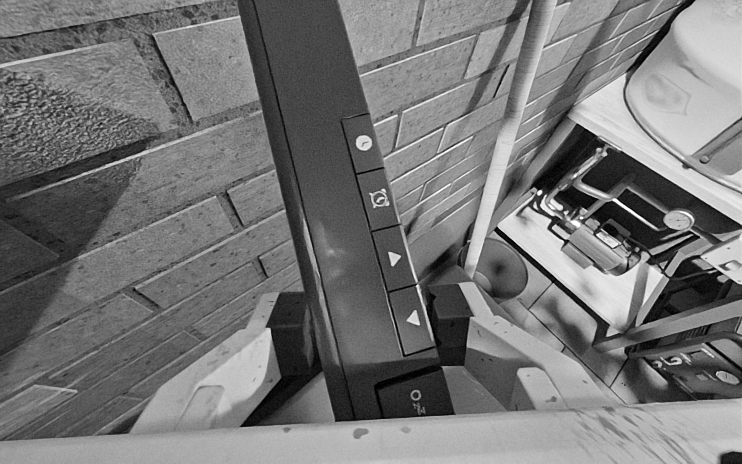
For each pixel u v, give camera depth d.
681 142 0.784
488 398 0.409
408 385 0.073
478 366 0.079
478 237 0.671
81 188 0.201
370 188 0.079
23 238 0.199
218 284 0.380
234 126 0.241
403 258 0.077
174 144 0.220
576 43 0.600
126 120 0.191
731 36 0.669
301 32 0.084
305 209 0.077
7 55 0.143
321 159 0.079
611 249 1.182
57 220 0.205
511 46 0.438
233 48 0.203
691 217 0.791
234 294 0.422
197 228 0.293
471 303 0.082
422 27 0.300
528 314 1.347
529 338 0.069
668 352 1.127
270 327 0.077
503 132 0.494
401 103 0.365
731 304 0.834
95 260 0.246
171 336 0.399
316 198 0.078
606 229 1.174
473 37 0.367
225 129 0.238
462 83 0.429
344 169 0.079
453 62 0.376
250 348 0.072
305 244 0.076
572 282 1.261
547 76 0.624
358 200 0.078
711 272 1.424
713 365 1.026
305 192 0.078
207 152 0.242
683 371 1.117
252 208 0.323
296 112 0.081
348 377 0.072
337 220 0.077
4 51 0.142
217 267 0.353
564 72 0.675
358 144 0.081
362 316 0.074
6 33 0.137
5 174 0.171
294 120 0.080
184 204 0.267
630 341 1.134
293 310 0.083
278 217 0.362
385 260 0.077
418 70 0.343
